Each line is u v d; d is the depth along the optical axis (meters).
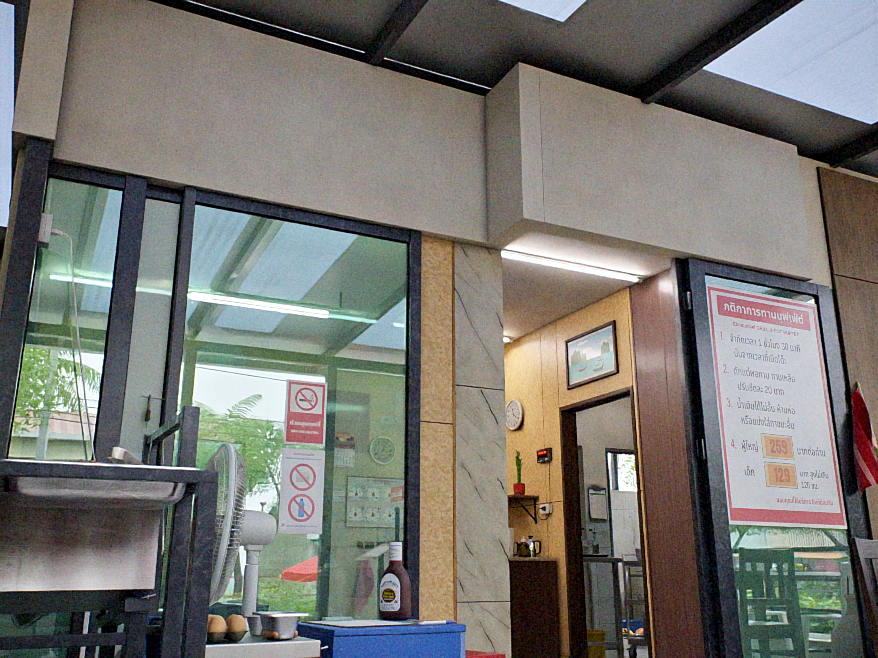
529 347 7.438
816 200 5.114
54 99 3.301
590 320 6.658
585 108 4.327
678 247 4.375
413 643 2.313
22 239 3.140
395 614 2.614
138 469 1.574
